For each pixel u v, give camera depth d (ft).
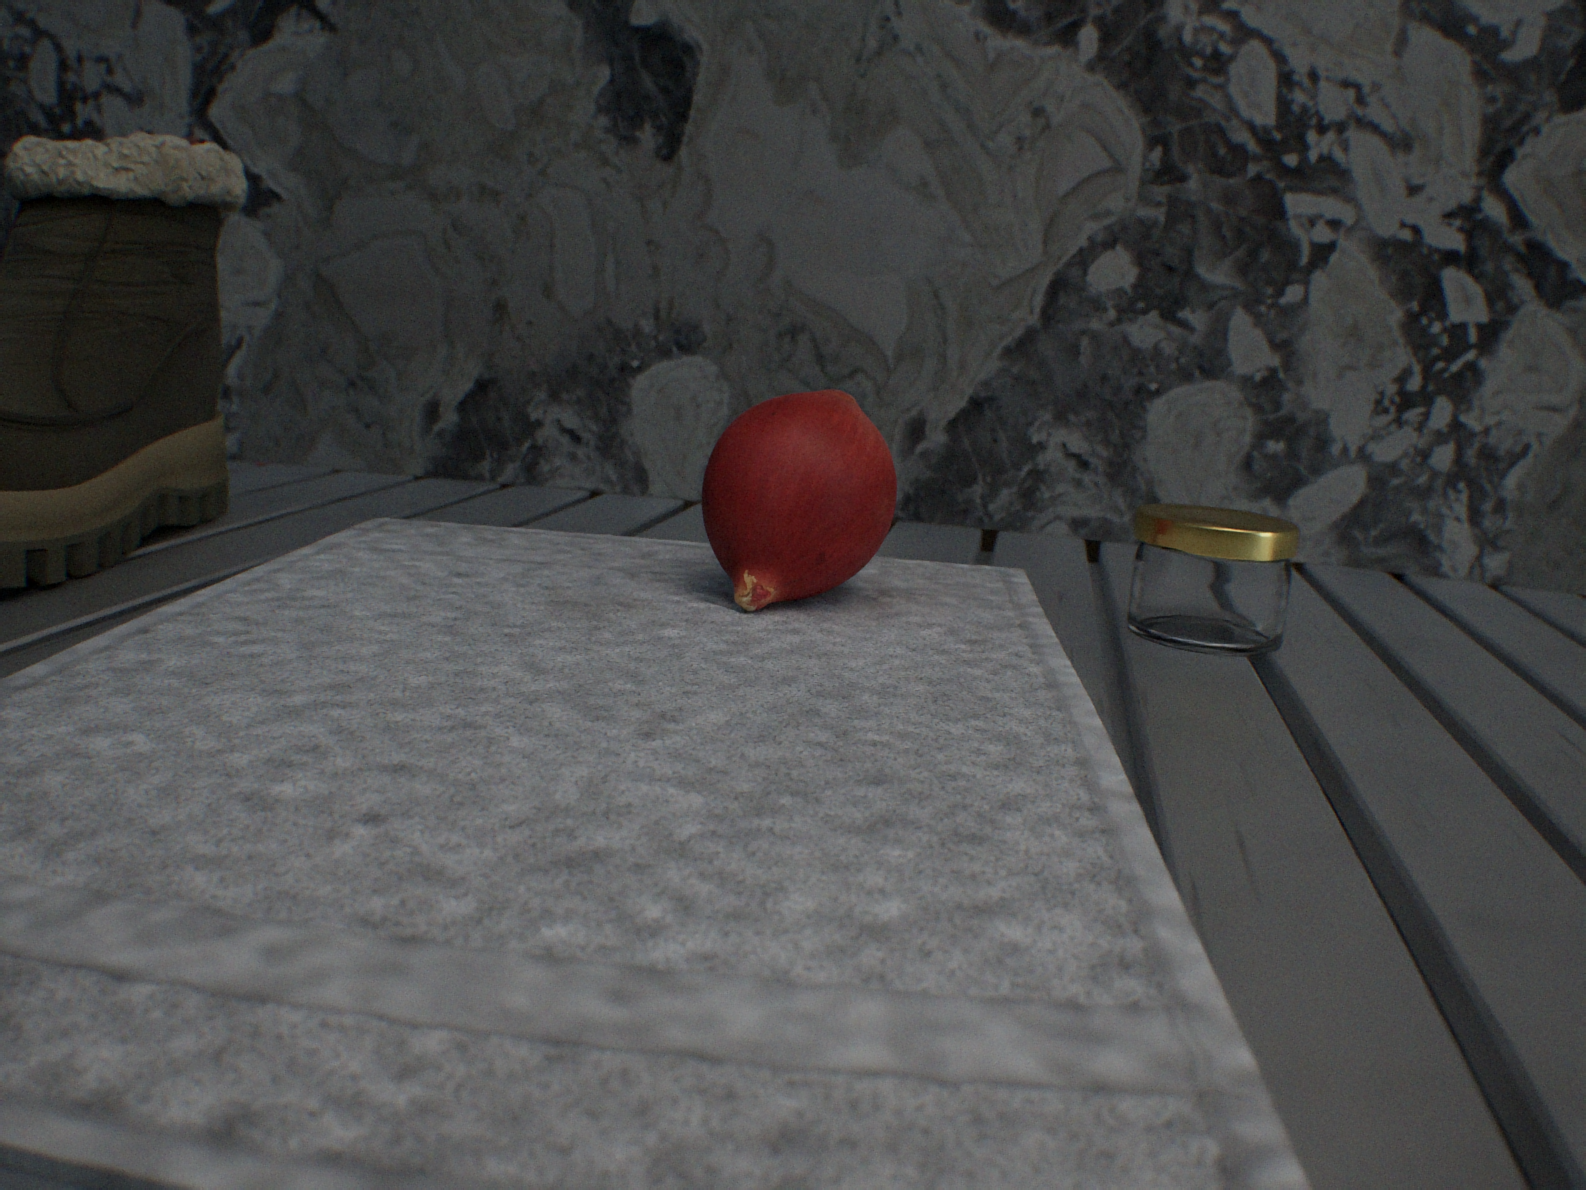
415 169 2.370
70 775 0.877
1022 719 1.187
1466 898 0.871
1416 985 0.744
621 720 1.107
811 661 1.332
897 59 2.181
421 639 1.307
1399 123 2.051
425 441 2.476
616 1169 0.525
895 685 1.268
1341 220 2.104
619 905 0.769
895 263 2.255
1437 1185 0.550
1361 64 2.043
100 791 0.856
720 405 2.361
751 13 2.207
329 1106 0.545
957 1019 0.667
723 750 1.052
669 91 2.260
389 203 2.393
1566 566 2.146
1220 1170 0.544
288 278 2.460
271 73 2.381
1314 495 2.206
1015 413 2.271
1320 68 2.057
